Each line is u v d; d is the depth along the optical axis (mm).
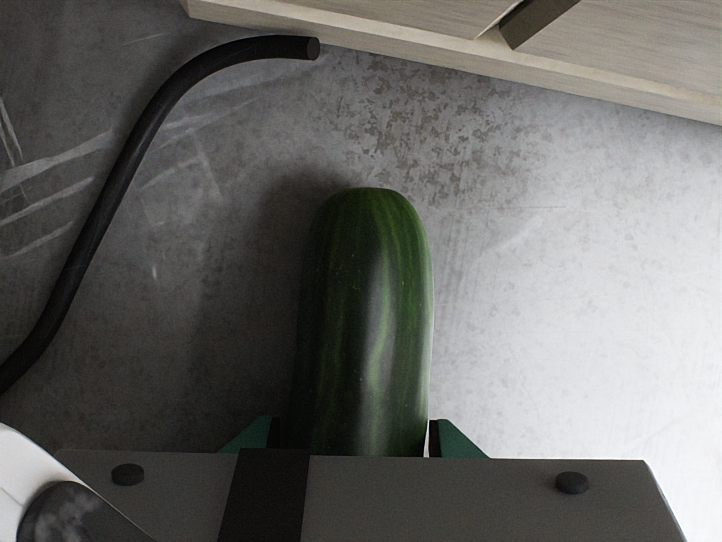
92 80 299
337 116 306
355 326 272
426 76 308
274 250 305
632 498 200
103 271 300
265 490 200
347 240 275
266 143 304
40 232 298
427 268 286
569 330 314
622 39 227
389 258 275
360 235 275
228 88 303
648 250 316
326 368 273
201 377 304
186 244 303
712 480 320
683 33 213
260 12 262
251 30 303
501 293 312
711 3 190
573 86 283
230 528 187
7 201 297
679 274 317
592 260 315
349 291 272
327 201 287
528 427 314
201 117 302
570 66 268
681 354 318
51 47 297
